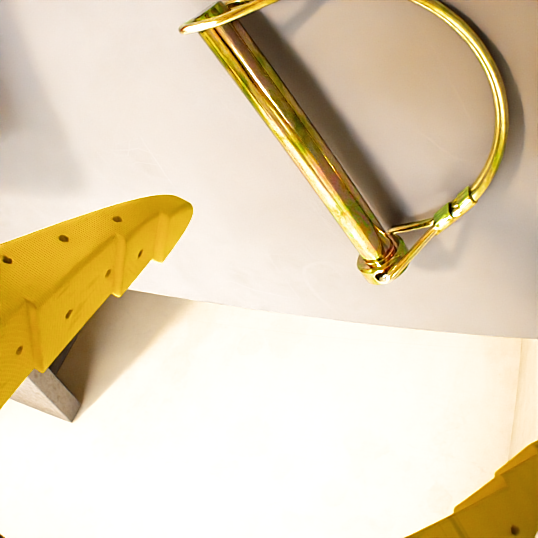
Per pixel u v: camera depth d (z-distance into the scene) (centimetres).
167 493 72.7
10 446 81.7
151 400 85.1
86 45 15.6
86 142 18.6
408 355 82.5
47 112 18.2
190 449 77.7
